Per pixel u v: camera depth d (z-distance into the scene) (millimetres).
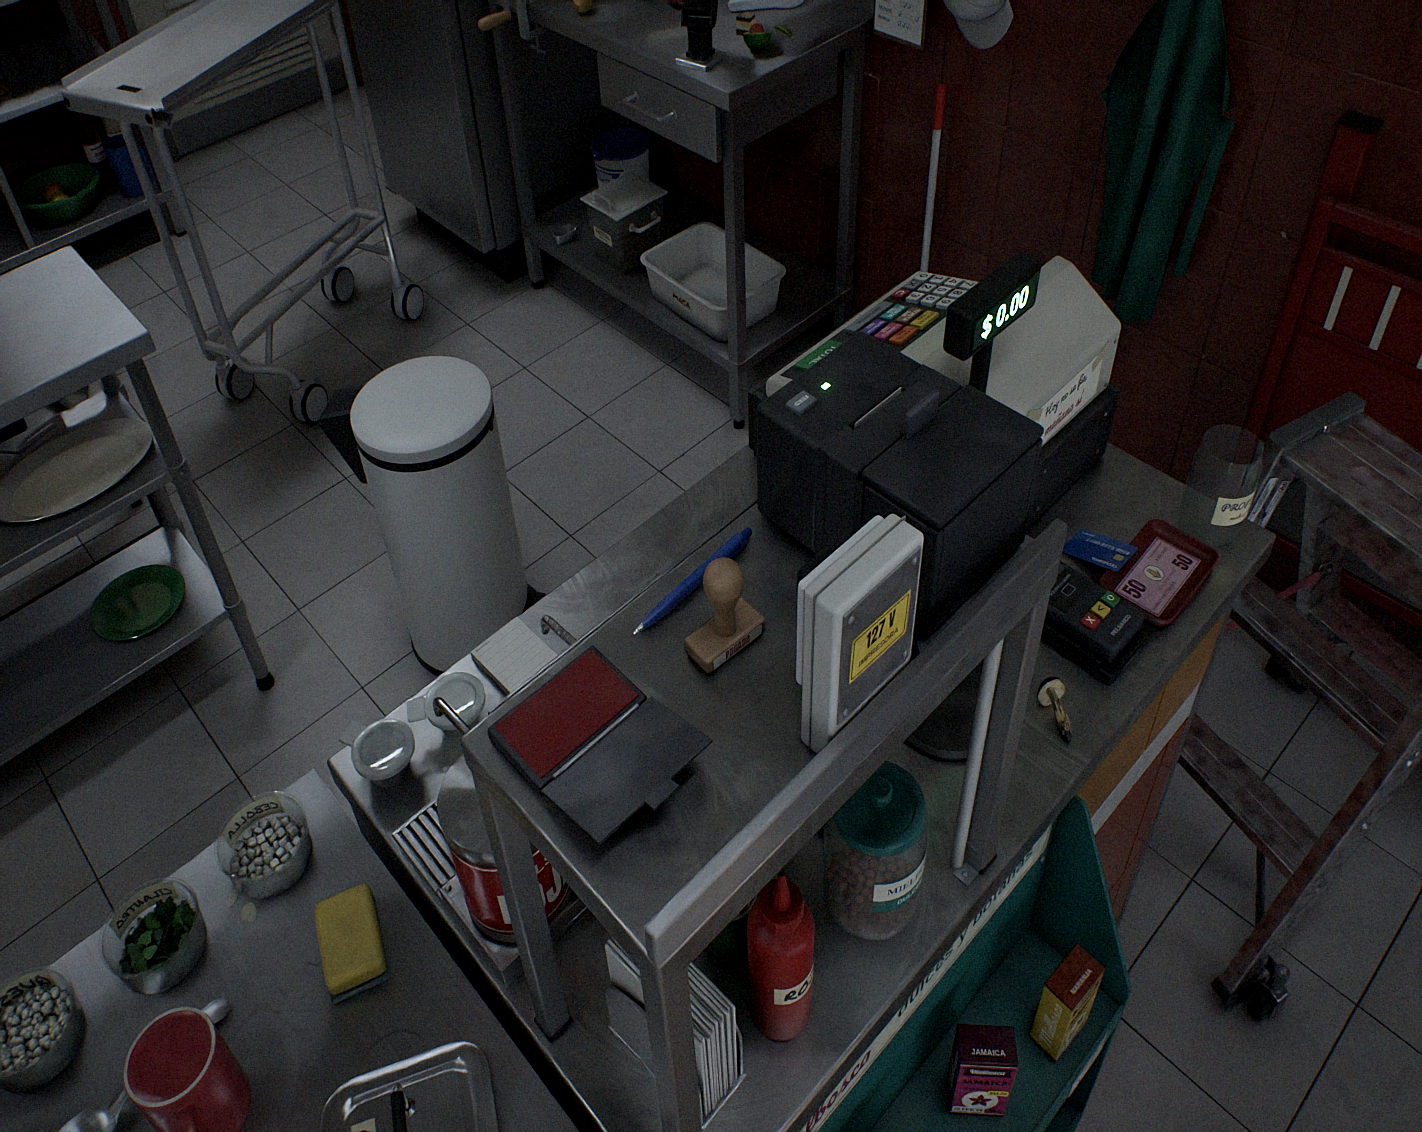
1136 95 2385
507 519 2471
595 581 1464
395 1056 1055
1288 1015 1987
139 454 2243
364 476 2411
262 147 4572
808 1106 1012
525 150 3451
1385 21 1986
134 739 2543
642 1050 1018
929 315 1537
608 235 3325
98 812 2413
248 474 3161
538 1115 1012
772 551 922
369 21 3514
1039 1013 1319
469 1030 1068
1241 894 2147
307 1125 1016
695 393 3305
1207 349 2529
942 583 821
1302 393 2328
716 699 822
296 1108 1027
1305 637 1857
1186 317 2534
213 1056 962
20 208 3962
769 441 886
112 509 2167
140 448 2259
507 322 3612
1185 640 1345
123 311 2090
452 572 2409
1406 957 2047
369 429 2252
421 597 2464
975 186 2820
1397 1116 1865
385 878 1184
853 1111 1205
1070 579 1364
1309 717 2415
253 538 2979
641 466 3095
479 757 798
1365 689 1779
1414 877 2152
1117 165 2490
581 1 2877
